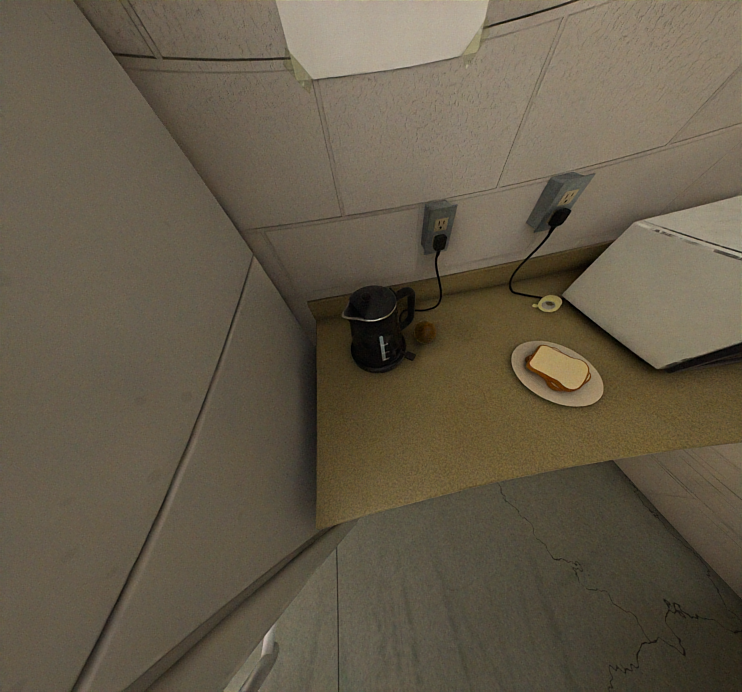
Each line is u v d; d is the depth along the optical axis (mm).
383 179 449
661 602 924
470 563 976
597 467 1161
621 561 977
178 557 218
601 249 745
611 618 900
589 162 524
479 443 465
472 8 326
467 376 563
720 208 505
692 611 917
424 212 516
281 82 334
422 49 338
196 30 299
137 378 207
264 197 434
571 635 879
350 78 343
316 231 504
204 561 241
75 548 162
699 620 907
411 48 335
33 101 202
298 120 363
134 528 190
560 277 777
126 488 187
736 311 423
